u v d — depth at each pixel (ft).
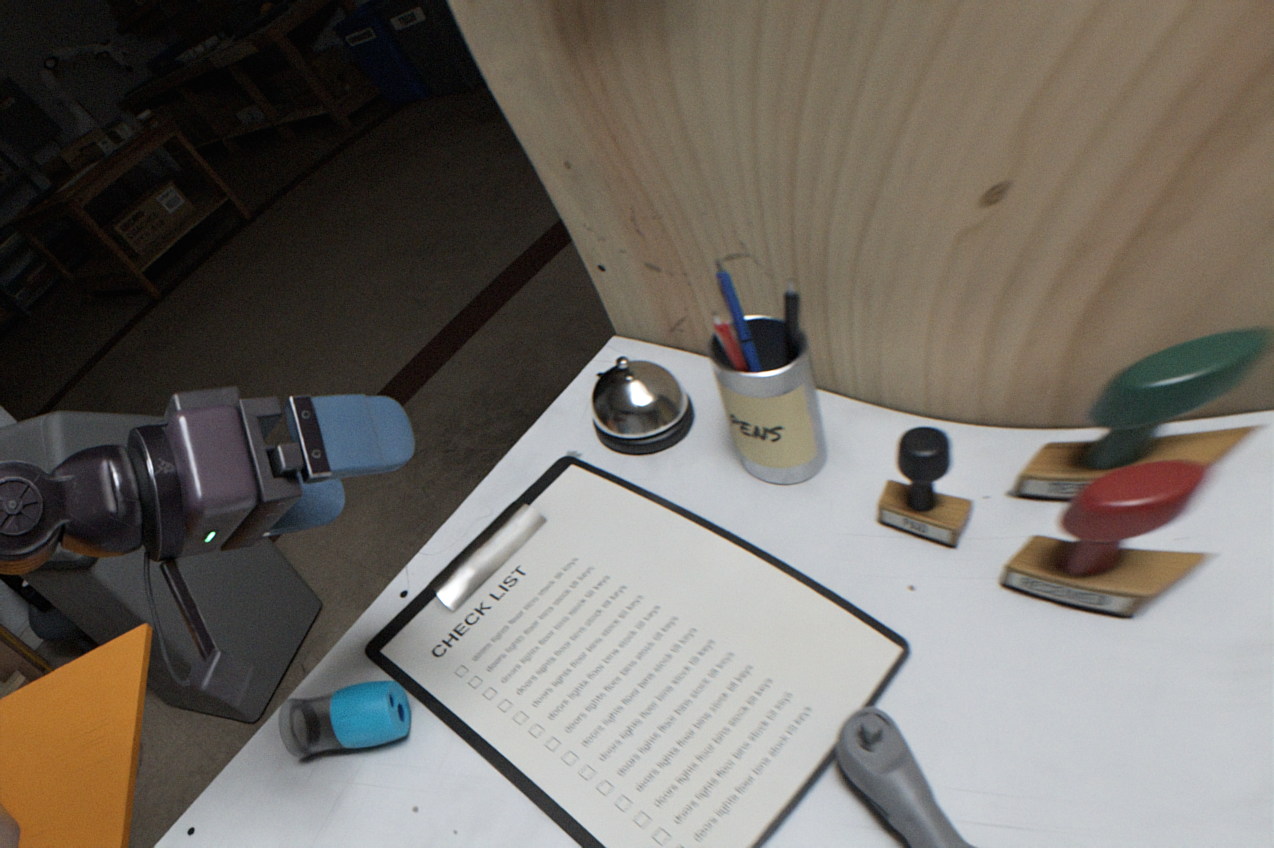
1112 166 0.922
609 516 1.747
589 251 1.787
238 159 16.954
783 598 1.385
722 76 1.091
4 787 2.891
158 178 18.549
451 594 1.901
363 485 7.358
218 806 2.089
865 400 1.415
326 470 1.225
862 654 1.228
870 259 1.151
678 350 1.850
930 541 1.208
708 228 1.385
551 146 1.515
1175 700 0.890
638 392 1.684
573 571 1.743
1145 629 0.942
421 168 10.609
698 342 1.765
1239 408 1.015
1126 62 0.874
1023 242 1.004
